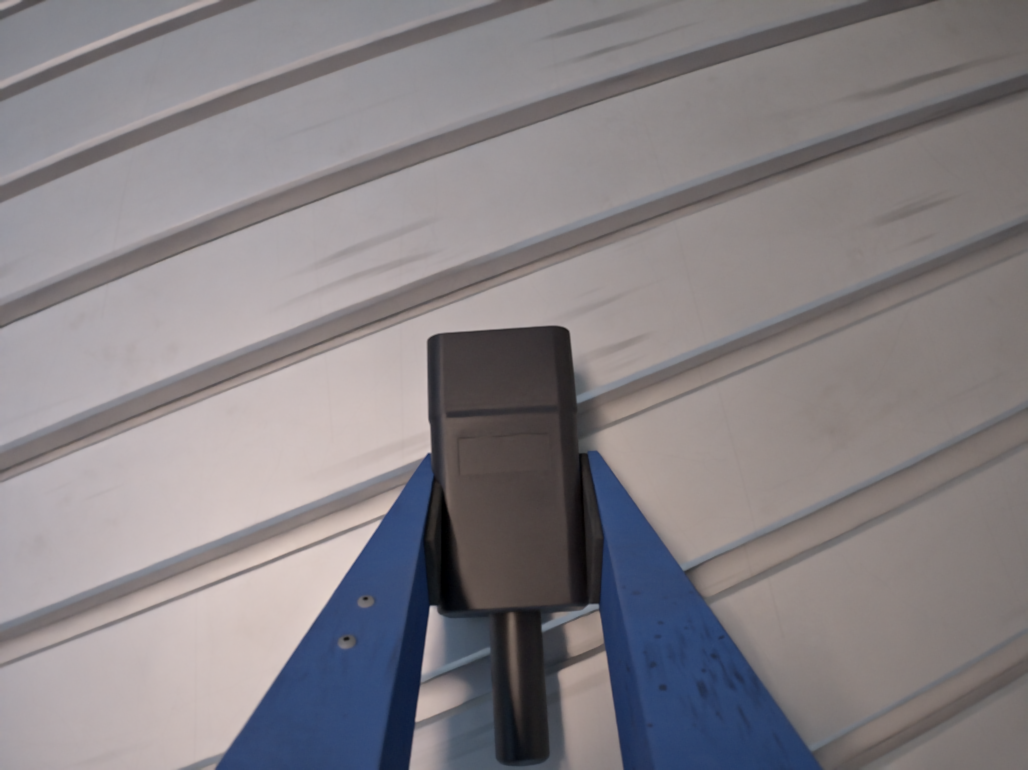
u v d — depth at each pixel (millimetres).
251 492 177
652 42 225
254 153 215
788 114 212
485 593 141
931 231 195
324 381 187
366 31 232
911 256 192
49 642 176
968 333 183
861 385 179
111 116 225
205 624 165
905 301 188
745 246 195
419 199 206
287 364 202
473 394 155
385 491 188
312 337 199
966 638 156
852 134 212
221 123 221
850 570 163
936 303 187
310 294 196
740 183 214
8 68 238
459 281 203
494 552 144
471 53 226
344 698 94
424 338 190
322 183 215
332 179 215
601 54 223
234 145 217
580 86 221
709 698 93
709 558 167
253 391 187
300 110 221
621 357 185
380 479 177
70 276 205
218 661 162
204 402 186
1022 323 184
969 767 146
